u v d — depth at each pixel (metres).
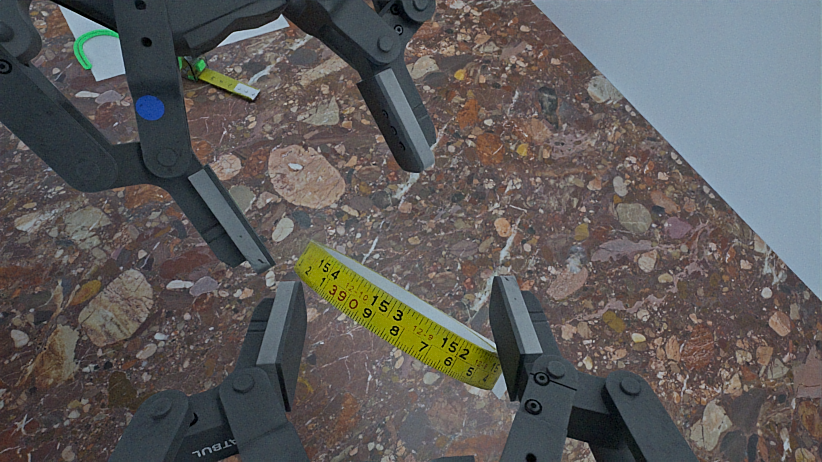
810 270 0.500
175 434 0.107
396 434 0.369
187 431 0.113
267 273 0.410
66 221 0.399
